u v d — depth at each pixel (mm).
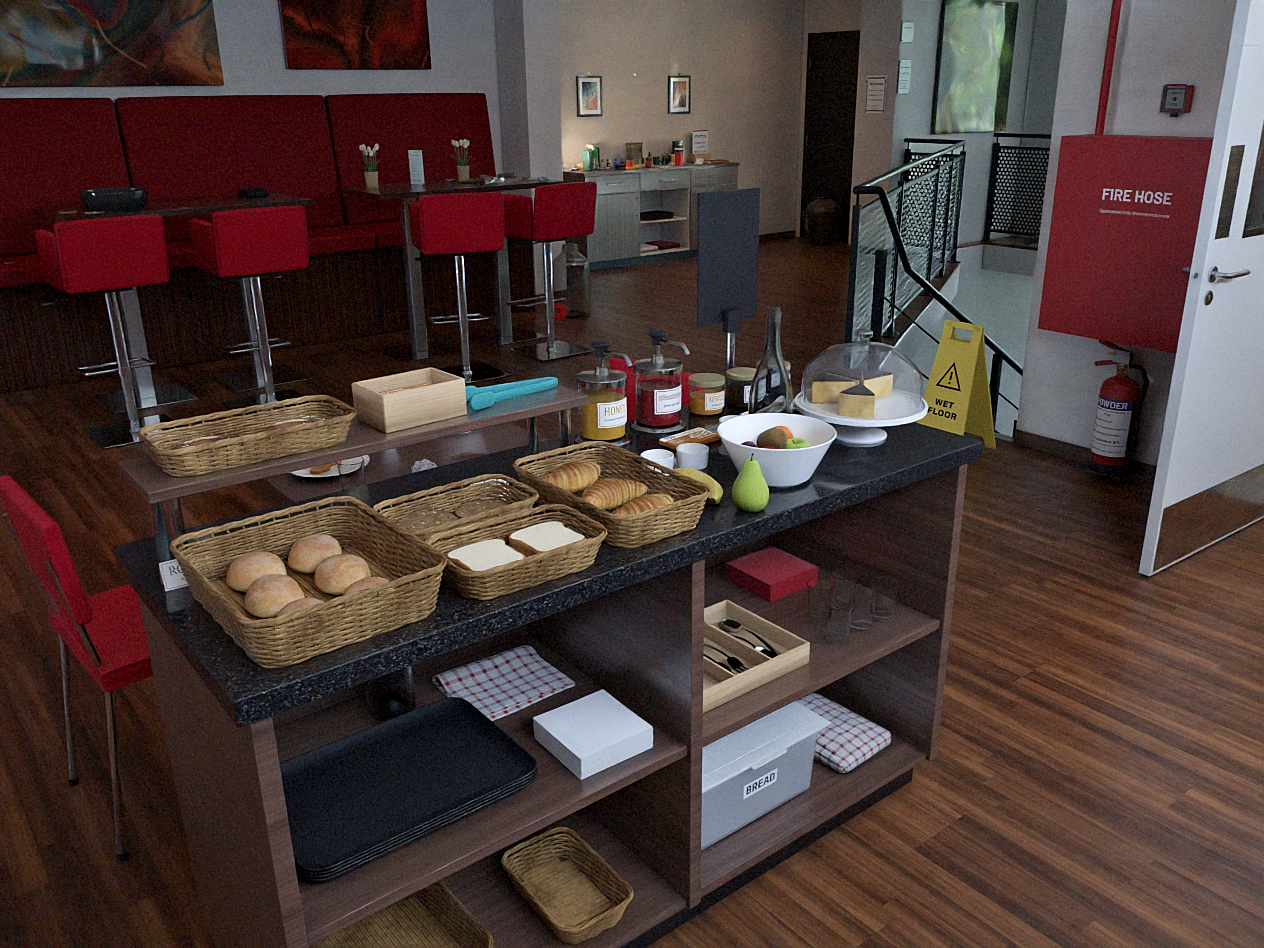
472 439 2793
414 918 2016
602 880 2080
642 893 2078
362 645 1444
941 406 4814
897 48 9834
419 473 2088
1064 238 4341
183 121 6671
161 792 2570
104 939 2125
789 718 2332
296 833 1687
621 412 2218
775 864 2302
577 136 9767
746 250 3234
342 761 1867
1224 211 3229
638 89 10053
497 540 1671
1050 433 4847
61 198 6310
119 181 6493
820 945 2093
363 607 1428
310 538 1655
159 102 6573
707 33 10388
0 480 2300
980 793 2536
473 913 2032
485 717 1963
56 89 6295
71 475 4705
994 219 11327
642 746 1920
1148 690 2958
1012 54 10838
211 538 1624
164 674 1764
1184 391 3399
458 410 1936
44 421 5483
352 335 7234
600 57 9694
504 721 2020
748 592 2525
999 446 4958
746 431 2106
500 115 8162
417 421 1883
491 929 1993
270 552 1683
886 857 2329
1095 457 4500
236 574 1575
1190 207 3921
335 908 1563
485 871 2141
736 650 2227
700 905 2168
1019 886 2241
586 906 2041
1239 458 3805
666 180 9931
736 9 10534
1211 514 3788
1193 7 3966
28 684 3045
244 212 5137
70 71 6269
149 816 2485
